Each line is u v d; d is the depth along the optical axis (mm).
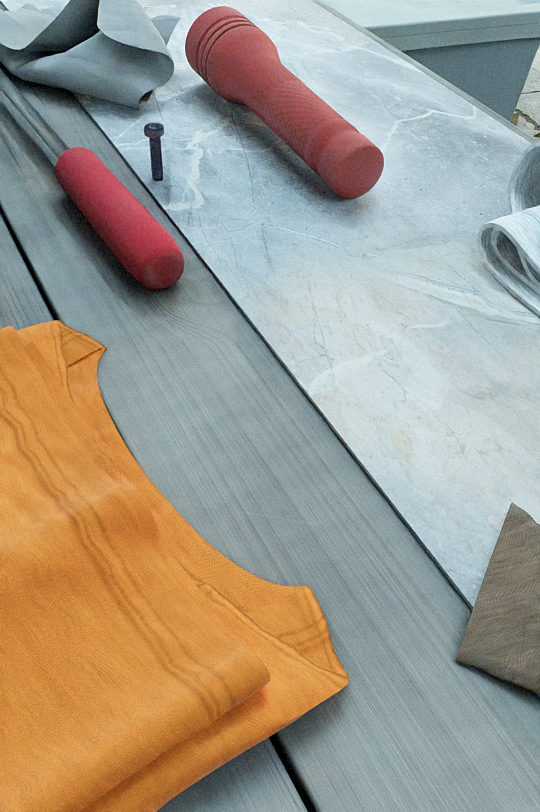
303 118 399
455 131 455
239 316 335
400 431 288
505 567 245
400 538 258
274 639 228
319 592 243
